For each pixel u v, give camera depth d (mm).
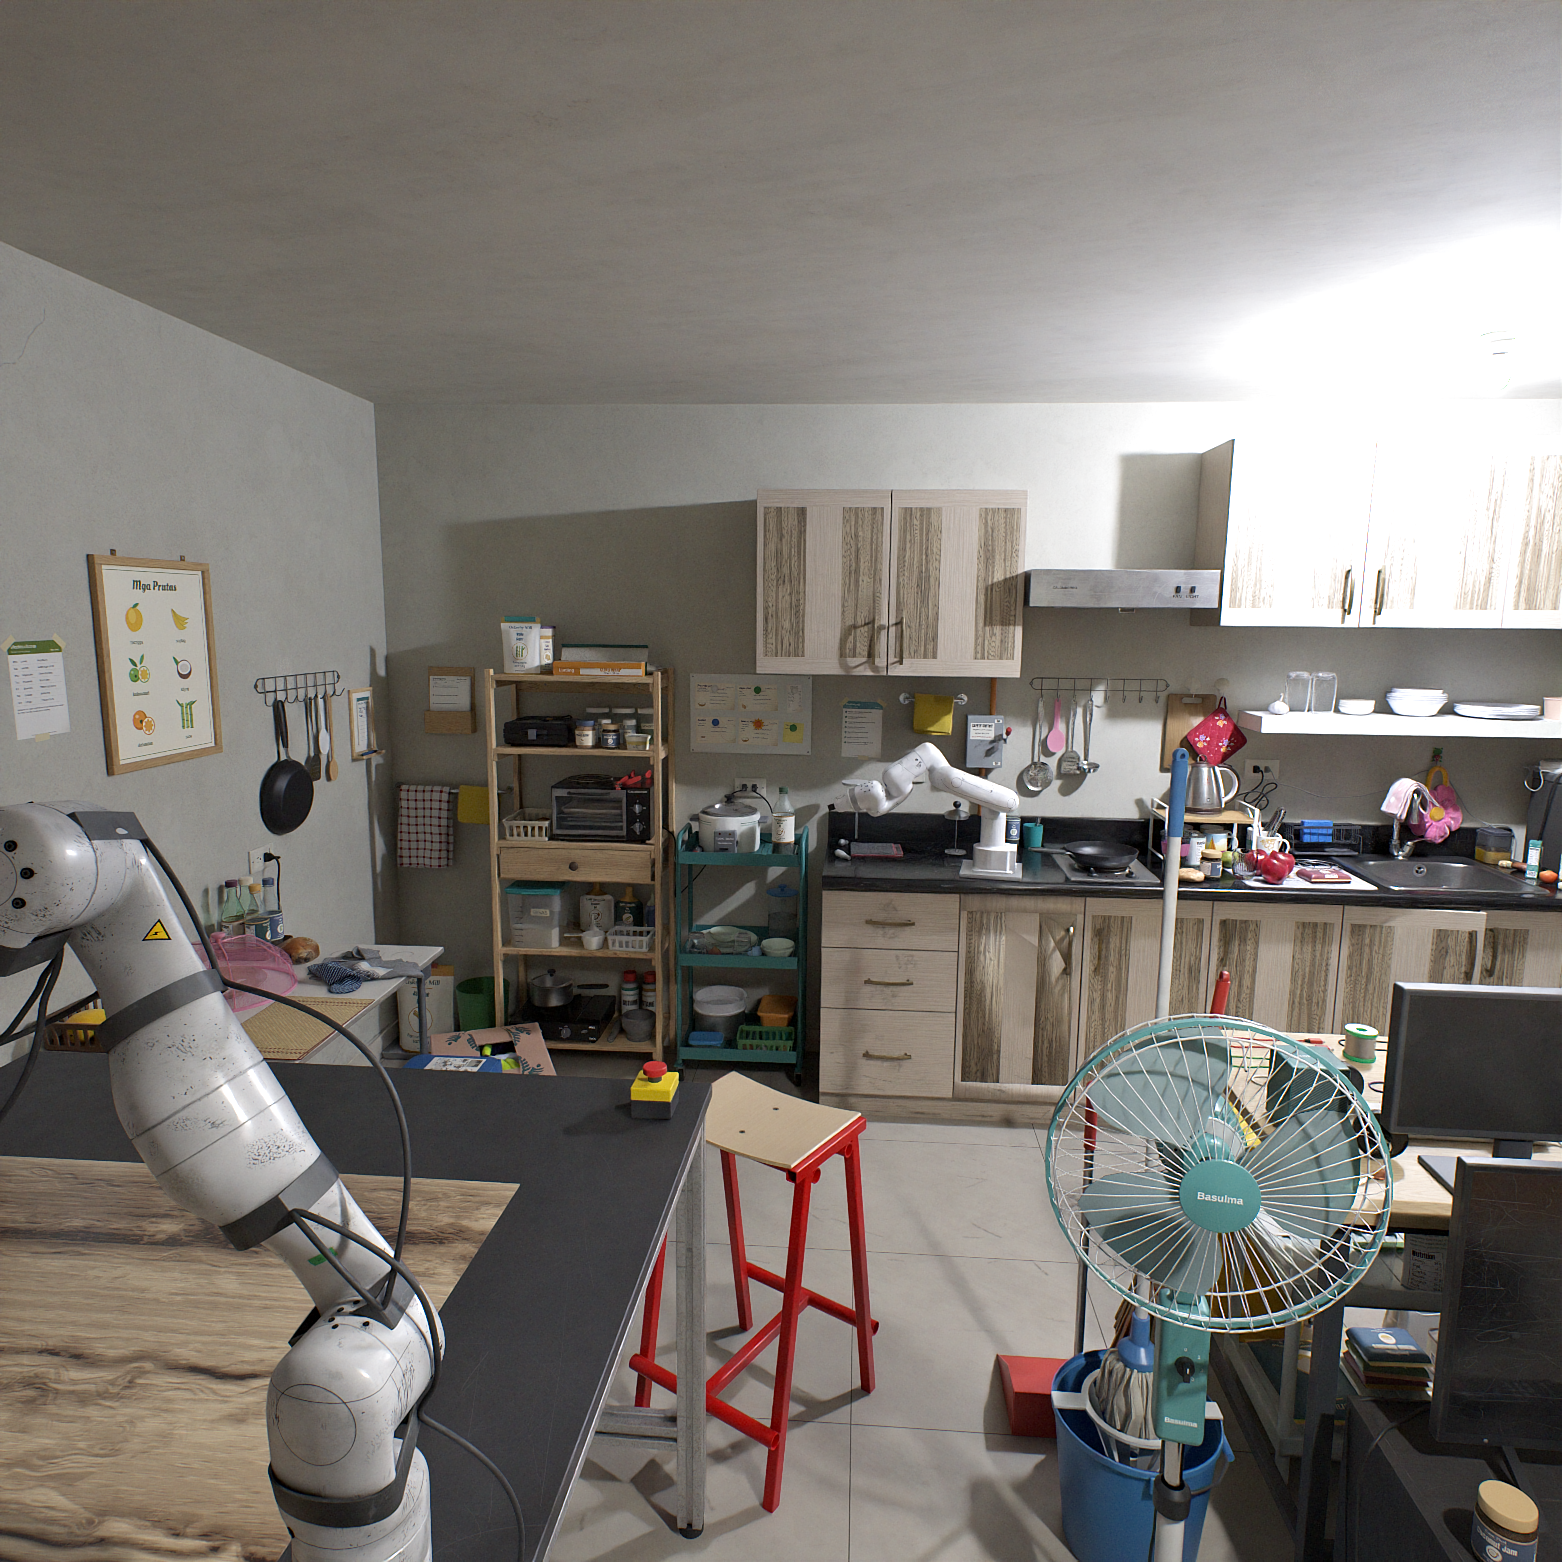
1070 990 3371
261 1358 1167
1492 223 1980
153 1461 1029
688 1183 1838
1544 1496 1461
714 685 3856
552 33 1357
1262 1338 2438
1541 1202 1427
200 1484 1003
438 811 3926
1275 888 3279
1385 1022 3299
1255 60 1407
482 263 2251
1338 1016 3322
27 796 2271
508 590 3873
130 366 2559
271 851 3189
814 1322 2516
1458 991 1635
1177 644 3738
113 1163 1570
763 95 1508
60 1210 1449
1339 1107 1814
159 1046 713
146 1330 1212
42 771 2310
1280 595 3382
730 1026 3845
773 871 3968
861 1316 2237
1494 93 1496
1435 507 3310
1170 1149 1399
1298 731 3531
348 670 3654
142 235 2125
